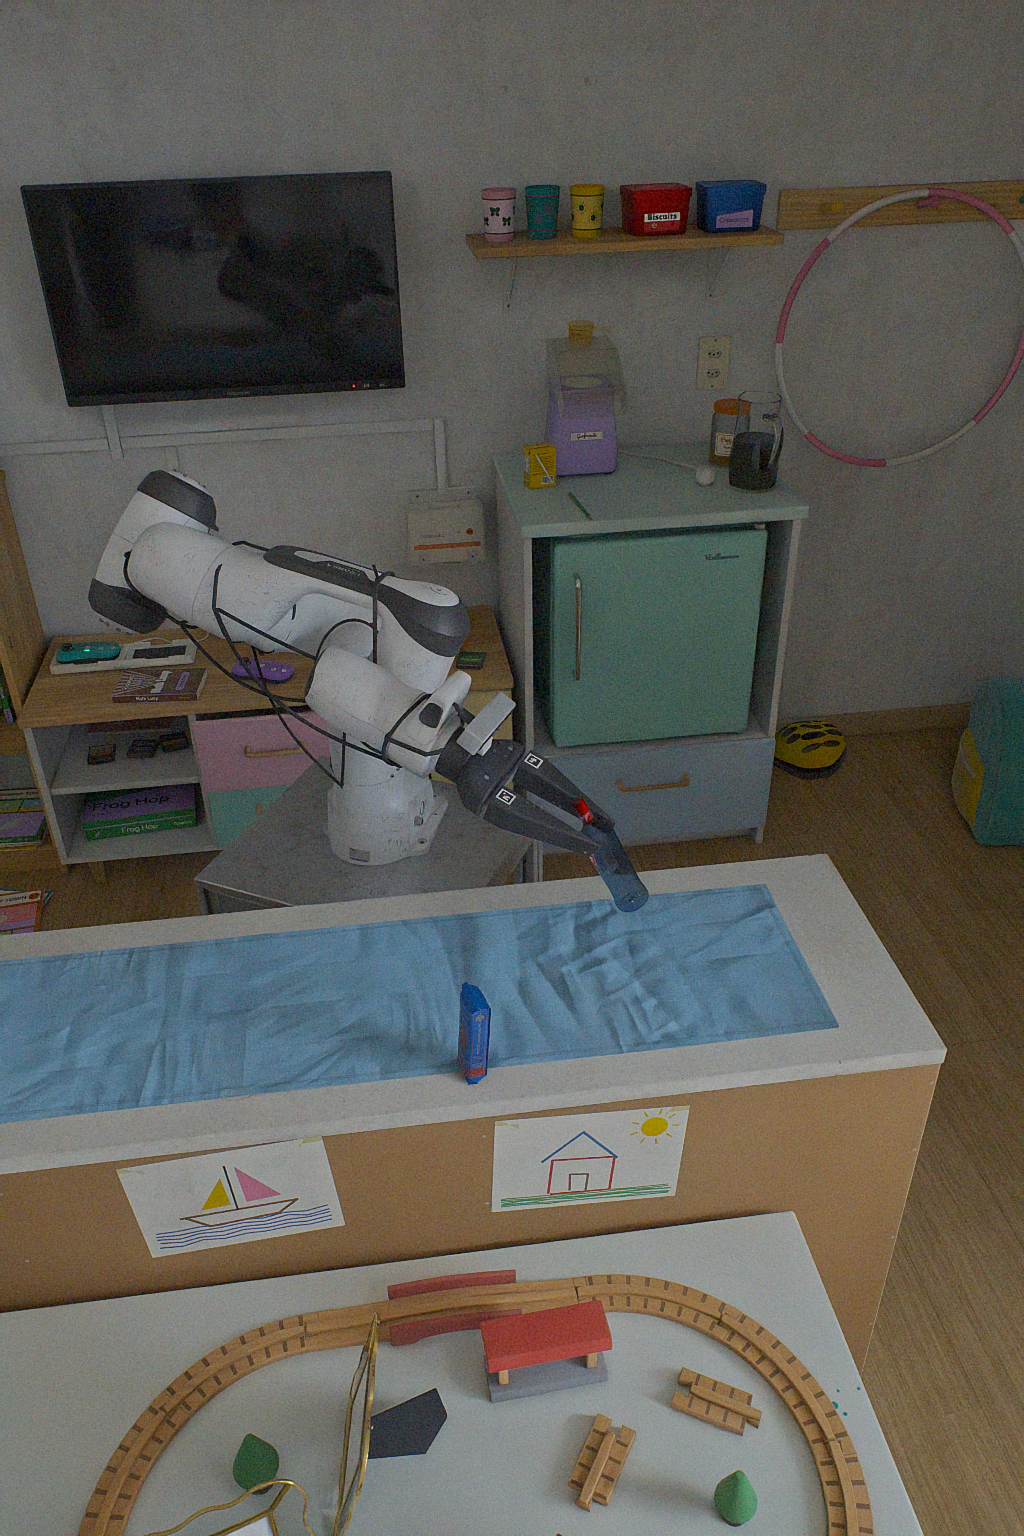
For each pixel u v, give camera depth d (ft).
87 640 9.295
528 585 8.052
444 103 7.790
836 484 9.606
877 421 9.362
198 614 4.612
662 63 7.829
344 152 7.868
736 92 7.978
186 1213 4.048
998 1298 6.122
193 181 7.494
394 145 7.884
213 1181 3.979
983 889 8.973
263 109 7.675
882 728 10.930
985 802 9.218
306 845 6.168
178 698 8.387
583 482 8.457
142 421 8.631
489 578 9.654
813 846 9.490
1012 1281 6.201
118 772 8.819
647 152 8.106
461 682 4.237
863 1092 4.170
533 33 7.642
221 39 7.441
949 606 10.364
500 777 4.275
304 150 7.831
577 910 4.788
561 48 7.708
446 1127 3.987
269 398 8.660
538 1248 4.289
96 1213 3.991
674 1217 4.416
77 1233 4.033
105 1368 3.943
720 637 8.465
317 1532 3.497
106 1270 4.157
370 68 7.630
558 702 8.584
